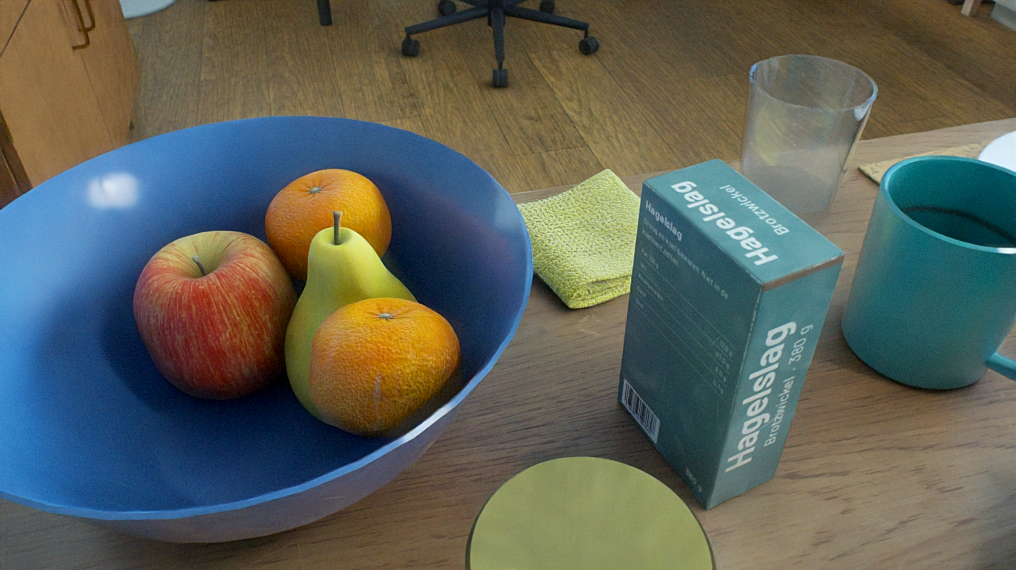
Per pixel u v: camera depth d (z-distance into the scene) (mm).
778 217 317
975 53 2462
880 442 399
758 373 320
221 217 446
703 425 349
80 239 404
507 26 2654
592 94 2281
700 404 347
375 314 332
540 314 473
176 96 2296
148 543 360
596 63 2434
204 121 2182
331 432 400
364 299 361
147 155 425
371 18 2716
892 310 407
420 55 2489
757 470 369
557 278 476
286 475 380
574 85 2324
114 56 1861
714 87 2306
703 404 344
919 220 446
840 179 581
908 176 426
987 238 433
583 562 220
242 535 293
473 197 402
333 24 2680
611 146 2061
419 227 430
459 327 394
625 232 519
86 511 250
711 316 320
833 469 387
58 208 397
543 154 2035
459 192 410
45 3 1418
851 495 376
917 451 395
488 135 2110
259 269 381
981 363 412
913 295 394
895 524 364
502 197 383
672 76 2362
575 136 2102
